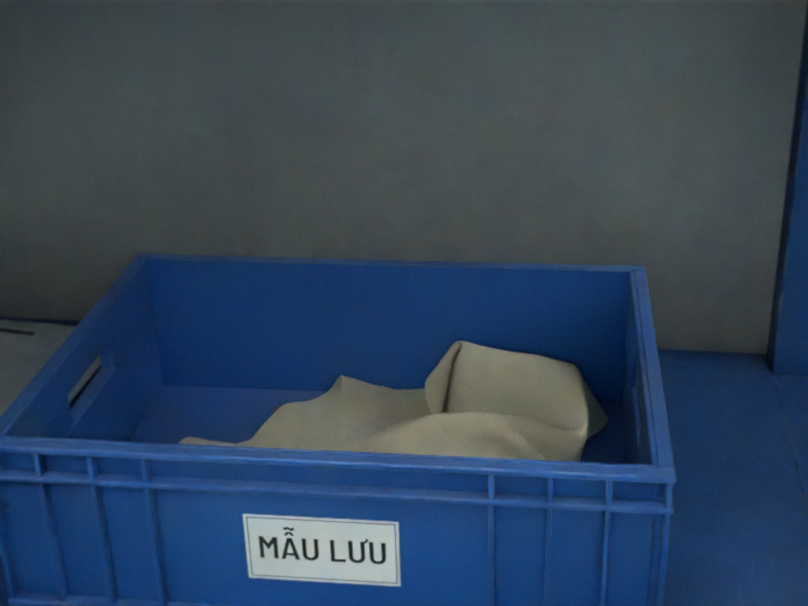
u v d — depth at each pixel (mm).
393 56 1324
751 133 1297
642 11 1261
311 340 1242
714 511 1072
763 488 1102
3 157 1455
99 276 1504
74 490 922
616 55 1285
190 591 950
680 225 1354
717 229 1349
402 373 1245
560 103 1317
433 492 875
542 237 1387
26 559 957
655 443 880
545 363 1123
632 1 1258
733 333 1399
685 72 1281
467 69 1317
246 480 898
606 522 860
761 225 1339
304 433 1176
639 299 1106
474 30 1298
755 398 1253
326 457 872
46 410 990
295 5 1318
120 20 1357
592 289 1178
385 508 893
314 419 1204
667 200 1344
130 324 1181
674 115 1302
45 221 1483
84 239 1485
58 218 1478
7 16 1377
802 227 1229
